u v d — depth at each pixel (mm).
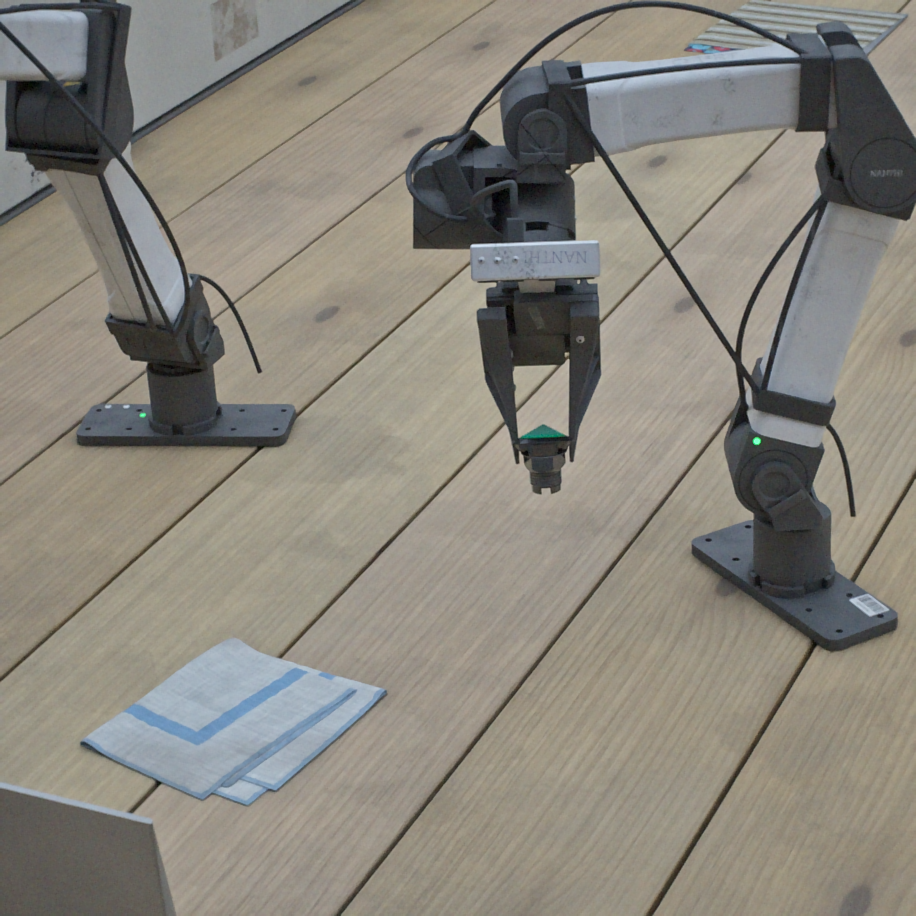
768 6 3433
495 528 2075
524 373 2356
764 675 1839
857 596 1917
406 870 1639
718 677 1840
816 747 1747
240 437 2238
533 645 1898
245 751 1774
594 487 2133
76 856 761
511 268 1691
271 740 1786
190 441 2246
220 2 3215
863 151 1747
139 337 2178
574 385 1752
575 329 1727
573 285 1732
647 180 2823
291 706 1827
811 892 1592
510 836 1669
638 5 1738
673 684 1835
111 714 1837
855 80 1723
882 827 1653
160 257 2143
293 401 2325
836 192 1766
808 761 1732
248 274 2623
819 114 1744
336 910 1605
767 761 1735
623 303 2498
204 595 1996
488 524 2082
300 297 2557
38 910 781
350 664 1886
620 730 1782
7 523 2128
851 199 1770
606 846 1652
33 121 1993
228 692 1849
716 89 1746
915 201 1776
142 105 3073
